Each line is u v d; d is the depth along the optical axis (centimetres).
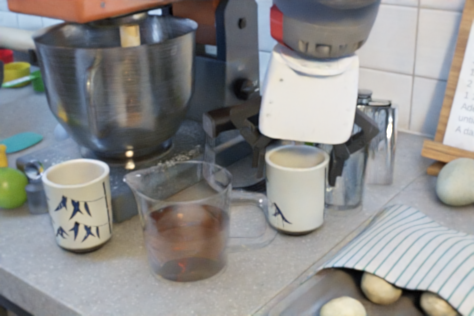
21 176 82.9
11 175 81.8
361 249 66.1
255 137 71.5
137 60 76.6
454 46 96.9
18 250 75.0
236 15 94.0
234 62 96.1
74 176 75.7
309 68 62.5
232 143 93.1
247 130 70.9
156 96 79.8
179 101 83.1
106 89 77.4
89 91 72.3
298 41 60.0
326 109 66.6
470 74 89.4
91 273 70.1
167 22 93.1
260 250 73.6
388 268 62.0
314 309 62.5
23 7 76.8
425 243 65.8
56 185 69.0
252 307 63.7
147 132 82.4
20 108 124.3
